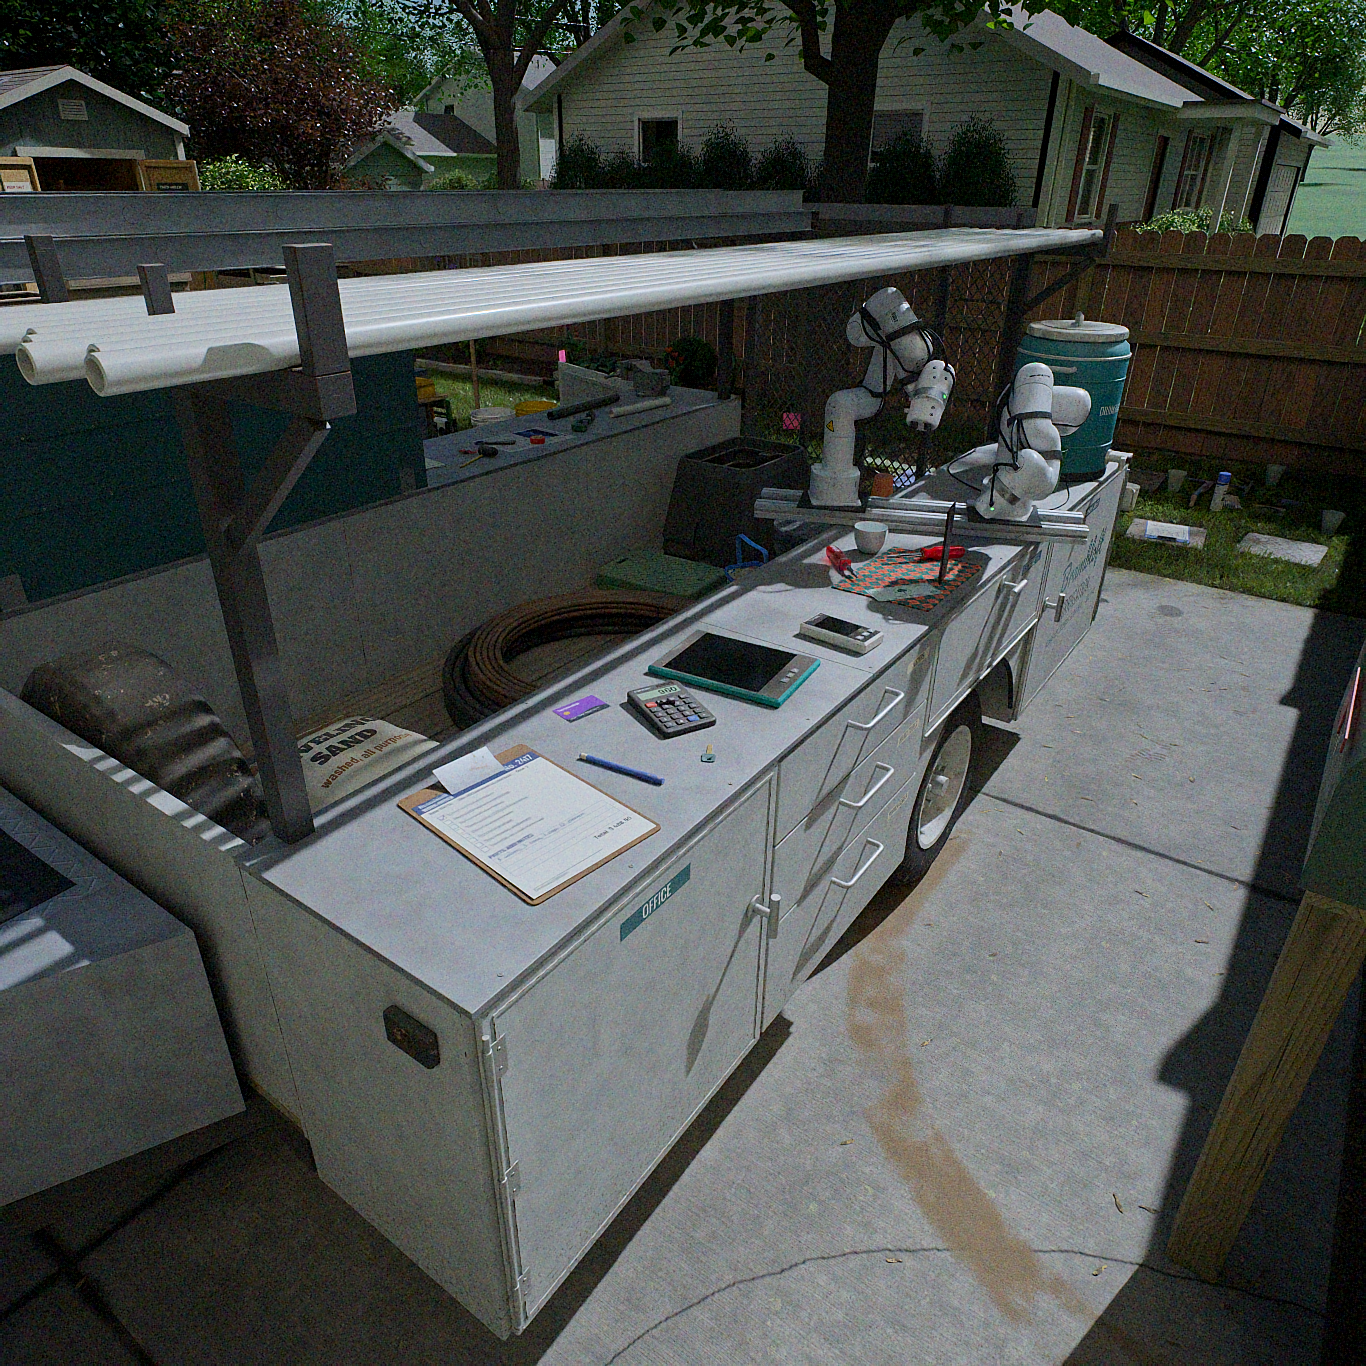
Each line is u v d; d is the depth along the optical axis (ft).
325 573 8.411
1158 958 8.117
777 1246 5.896
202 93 51.360
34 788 5.534
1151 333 22.362
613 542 11.680
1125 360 9.068
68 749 4.920
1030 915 8.580
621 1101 4.593
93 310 3.460
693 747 4.986
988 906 8.681
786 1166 6.375
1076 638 10.853
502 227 7.680
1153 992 7.775
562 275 4.640
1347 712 3.778
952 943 8.255
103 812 4.957
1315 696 12.303
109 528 6.864
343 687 8.922
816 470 8.292
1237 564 16.319
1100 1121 6.702
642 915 4.243
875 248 6.830
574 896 3.943
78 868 4.874
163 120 39.046
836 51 21.653
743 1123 6.663
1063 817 9.908
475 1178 3.899
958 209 10.715
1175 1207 6.143
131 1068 4.652
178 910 4.836
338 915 3.830
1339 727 3.963
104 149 38.031
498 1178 3.866
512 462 9.944
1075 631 10.687
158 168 39.382
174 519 7.230
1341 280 20.069
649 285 4.242
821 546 7.742
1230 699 12.211
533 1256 4.299
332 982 4.014
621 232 8.822
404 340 3.227
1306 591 15.358
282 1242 5.891
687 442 12.373
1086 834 9.654
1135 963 8.063
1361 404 20.647
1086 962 8.068
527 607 9.709
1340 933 4.524
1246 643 13.707
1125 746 11.169
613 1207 4.858
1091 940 8.303
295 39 53.816
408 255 7.042
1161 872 9.131
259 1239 5.907
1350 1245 5.938
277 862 4.122
